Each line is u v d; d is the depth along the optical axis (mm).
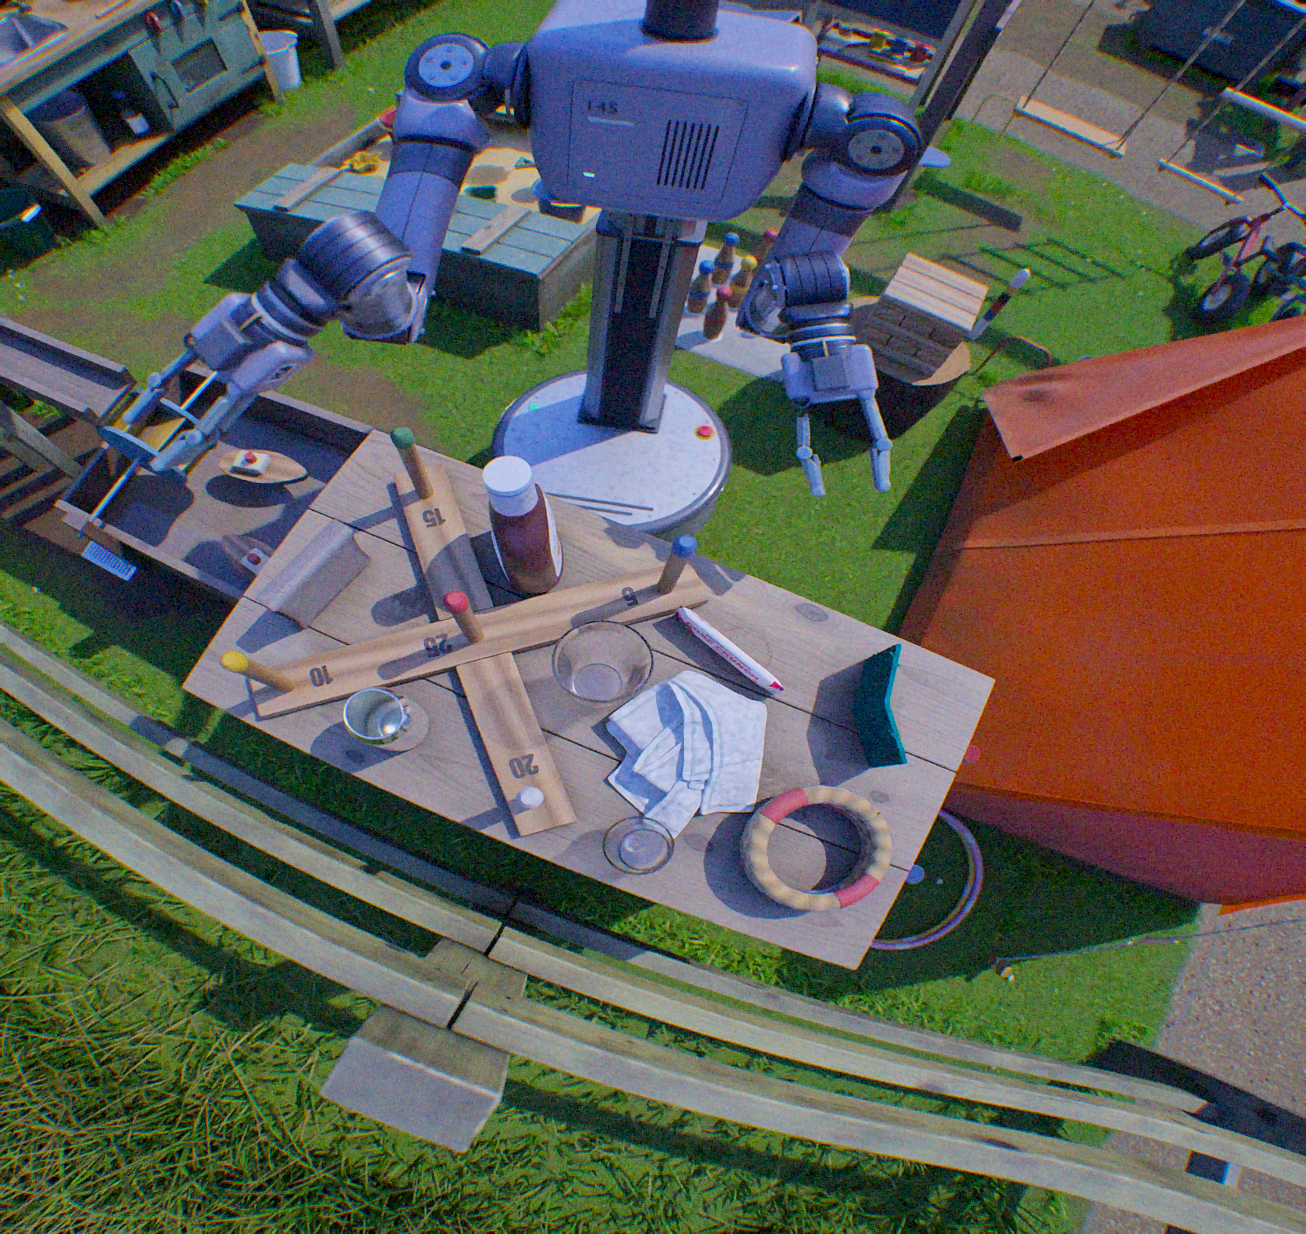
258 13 2209
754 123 618
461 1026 561
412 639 795
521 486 621
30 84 1564
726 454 1671
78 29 1594
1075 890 1710
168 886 561
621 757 801
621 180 723
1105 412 1529
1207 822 974
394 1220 1250
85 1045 1278
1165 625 1254
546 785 765
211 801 903
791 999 1207
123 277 1986
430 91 594
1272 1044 1613
